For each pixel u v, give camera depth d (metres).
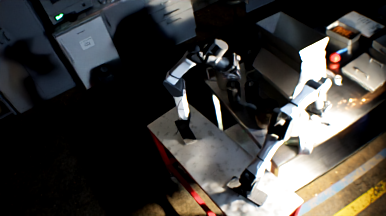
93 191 2.365
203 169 1.414
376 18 1.572
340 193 1.612
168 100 2.828
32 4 2.979
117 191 2.284
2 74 3.179
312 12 3.009
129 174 2.363
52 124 3.219
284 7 3.266
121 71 3.368
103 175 2.450
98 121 2.975
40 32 3.005
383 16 1.544
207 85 1.732
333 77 1.391
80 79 3.315
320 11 2.971
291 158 1.196
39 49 3.130
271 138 1.080
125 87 3.223
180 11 3.117
